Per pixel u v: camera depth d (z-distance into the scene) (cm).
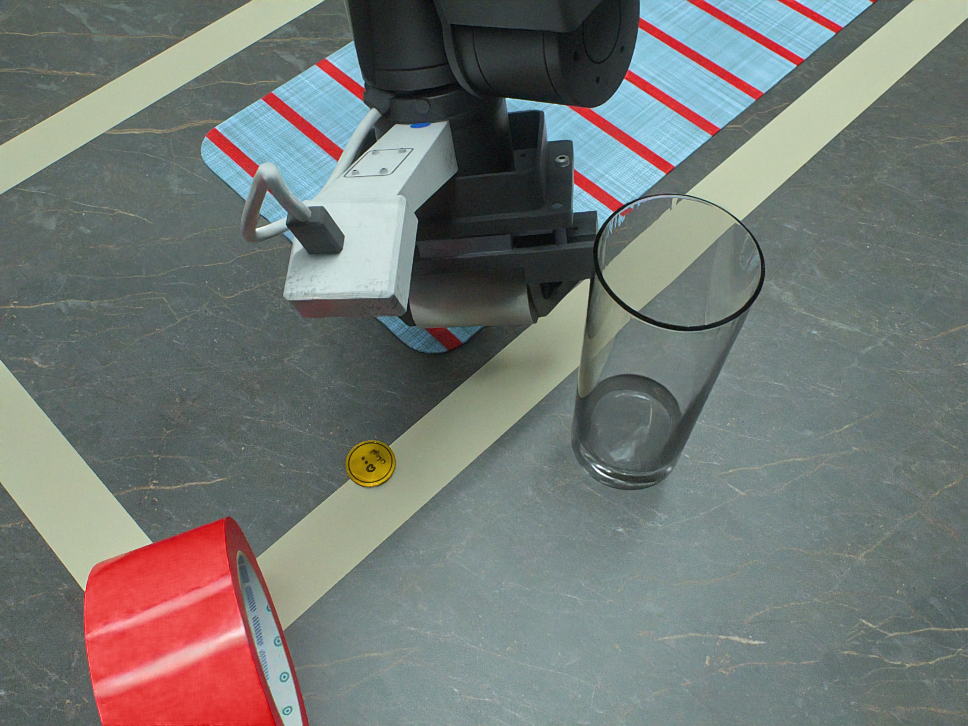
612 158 55.3
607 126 56.7
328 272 27.9
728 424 46.2
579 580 42.1
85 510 43.9
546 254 38.5
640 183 54.3
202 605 30.7
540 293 41.6
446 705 39.3
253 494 44.3
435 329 49.0
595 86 32.4
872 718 38.9
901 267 51.2
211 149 55.8
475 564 42.5
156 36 61.4
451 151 36.2
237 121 57.0
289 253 51.9
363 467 44.8
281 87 58.6
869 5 62.5
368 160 32.6
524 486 44.5
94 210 53.6
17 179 54.9
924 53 60.3
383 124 37.0
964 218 53.1
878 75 59.2
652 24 61.6
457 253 39.1
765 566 42.4
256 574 38.3
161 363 48.2
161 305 50.1
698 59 59.8
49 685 39.8
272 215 53.1
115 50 60.7
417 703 39.3
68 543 43.0
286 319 49.6
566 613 41.3
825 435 45.9
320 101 57.9
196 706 29.5
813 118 57.2
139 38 61.3
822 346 48.6
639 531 43.3
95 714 39.1
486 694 39.5
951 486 44.4
